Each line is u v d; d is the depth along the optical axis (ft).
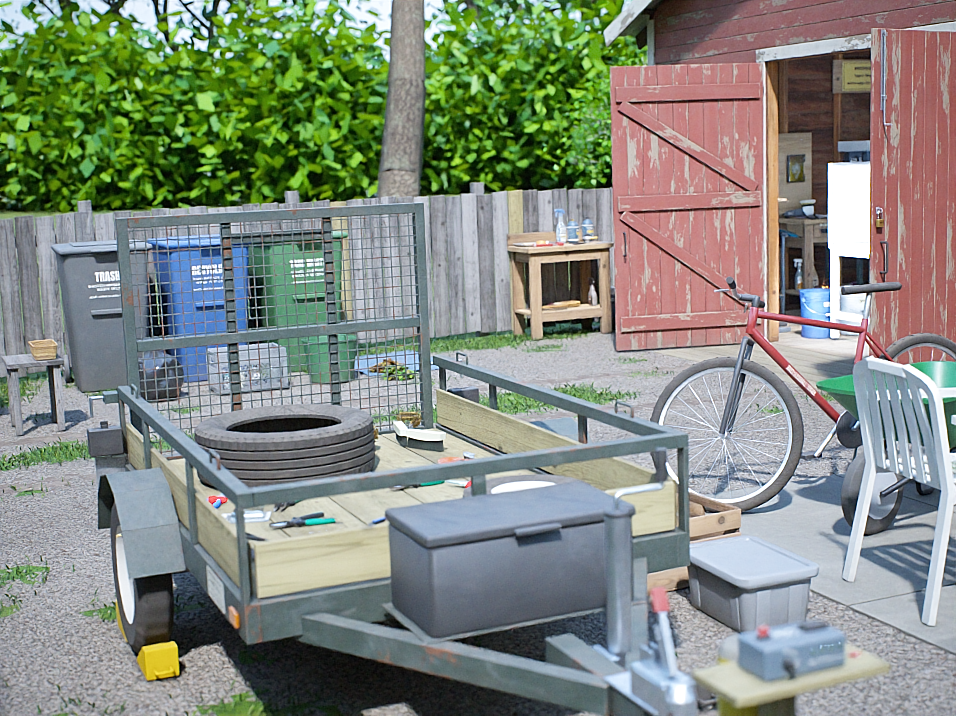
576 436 15.723
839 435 19.577
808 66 41.104
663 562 12.788
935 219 26.153
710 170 34.017
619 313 34.145
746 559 14.760
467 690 13.113
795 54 32.752
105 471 16.585
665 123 33.653
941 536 14.233
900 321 25.773
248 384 31.138
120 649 14.605
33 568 17.654
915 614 14.664
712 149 33.948
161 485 13.932
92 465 23.594
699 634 14.367
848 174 34.698
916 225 25.788
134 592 13.626
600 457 12.374
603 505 11.286
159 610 13.656
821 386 17.872
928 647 13.782
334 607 11.512
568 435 15.705
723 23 35.479
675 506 12.922
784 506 19.195
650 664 9.302
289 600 11.342
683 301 34.383
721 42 35.642
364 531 11.593
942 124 25.983
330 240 17.547
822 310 35.194
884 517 17.657
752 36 34.371
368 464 15.690
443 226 37.041
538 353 34.704
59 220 33.016
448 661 10.514
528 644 14.278
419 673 13.593
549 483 13.871
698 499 16.780
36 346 26.333
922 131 25.618
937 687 12.763
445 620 10.719
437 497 14.654
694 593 15.116
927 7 28.626
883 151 24.960
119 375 31.379
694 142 33.845
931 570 14.329
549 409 27.175
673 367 31.750
